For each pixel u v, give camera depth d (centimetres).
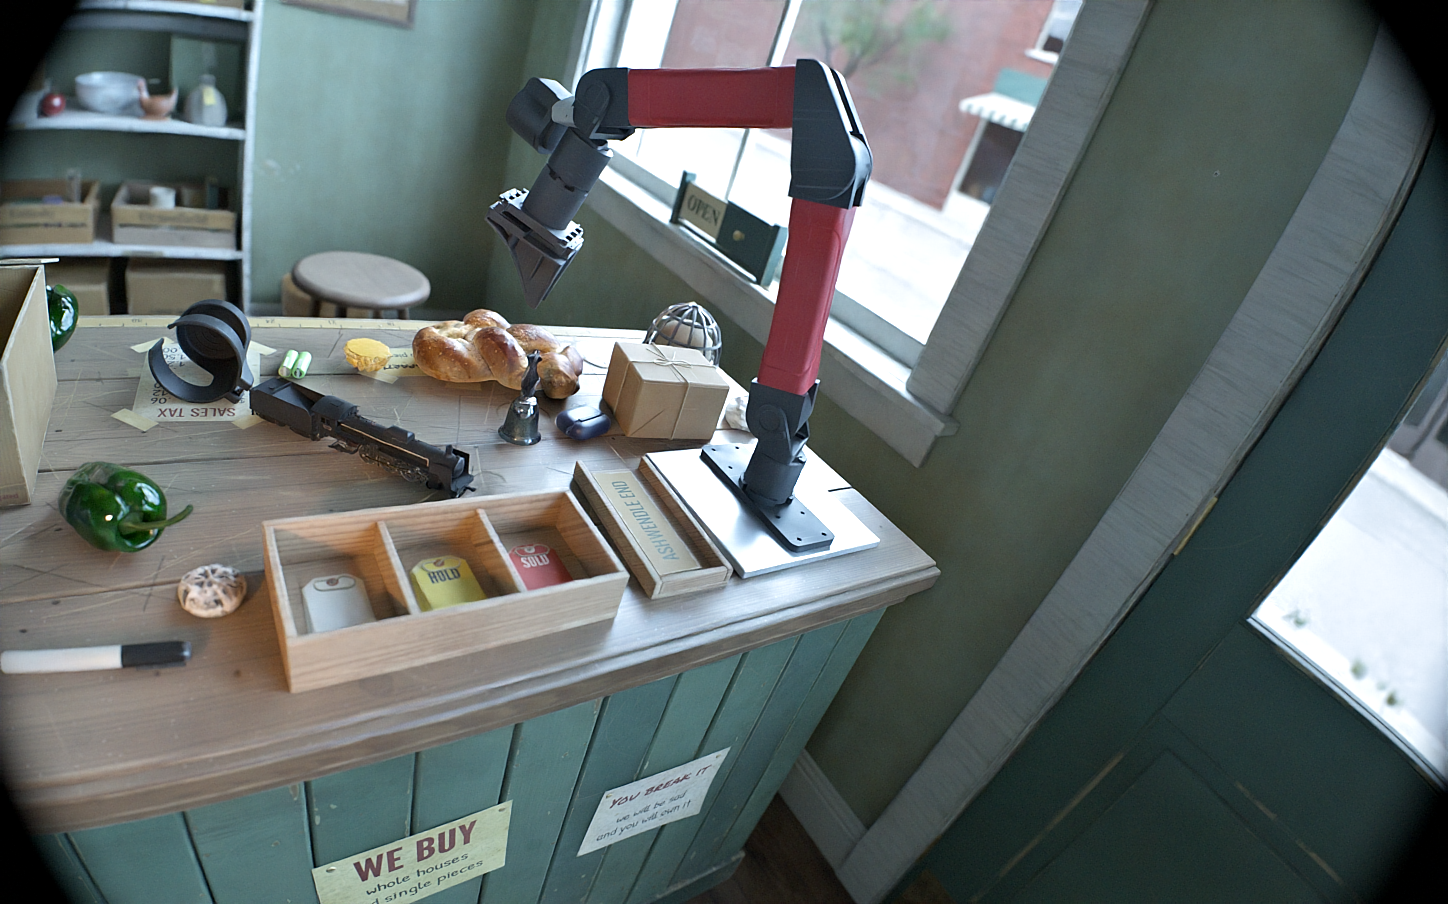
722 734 85.0
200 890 49.0
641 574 64.9
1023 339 105.3
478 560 60.3
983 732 113.1
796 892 137.2
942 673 121.4
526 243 77.2
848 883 140.2
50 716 36.2
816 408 141.2
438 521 59.0
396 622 46.5
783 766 106.0
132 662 40.8
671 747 79.6
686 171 166.0
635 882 101.5
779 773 107.0
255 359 75.8
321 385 75.9
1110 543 94.9
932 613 122.3
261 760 40.5
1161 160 86.8
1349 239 69.2
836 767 143.9
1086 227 96.0
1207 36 79.8
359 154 230.8
